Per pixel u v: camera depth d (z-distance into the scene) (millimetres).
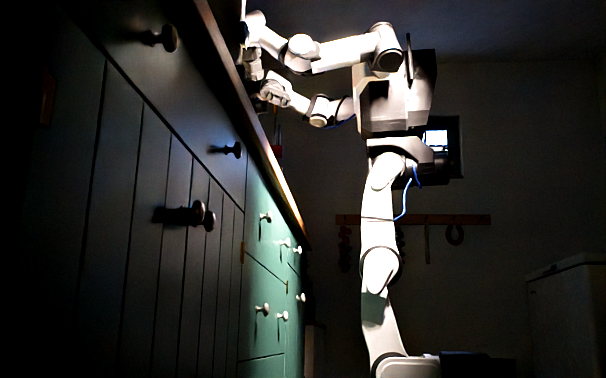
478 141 3904
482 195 3801
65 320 460
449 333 3588
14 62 428
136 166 613
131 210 597
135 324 607
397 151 1981
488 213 3765
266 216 1401
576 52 3888
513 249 3686
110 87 546
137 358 612
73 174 473
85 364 494
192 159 827
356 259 3773
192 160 827
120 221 568
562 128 3868
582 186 3750
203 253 881
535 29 3615
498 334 3557
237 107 1071
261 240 1431
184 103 784
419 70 2050
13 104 422
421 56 1898
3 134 413
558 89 3946
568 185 3761
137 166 614
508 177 3816
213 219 823
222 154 1009
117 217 561
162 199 693
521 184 3794
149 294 648
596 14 3436
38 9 441
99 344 521
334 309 3700
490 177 3829
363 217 1815
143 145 631
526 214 3738
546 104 3925
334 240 3822
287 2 3384
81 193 487
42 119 424
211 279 930
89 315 501
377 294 1712
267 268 1529
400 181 1850
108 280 540
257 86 1162
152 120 659
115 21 558
